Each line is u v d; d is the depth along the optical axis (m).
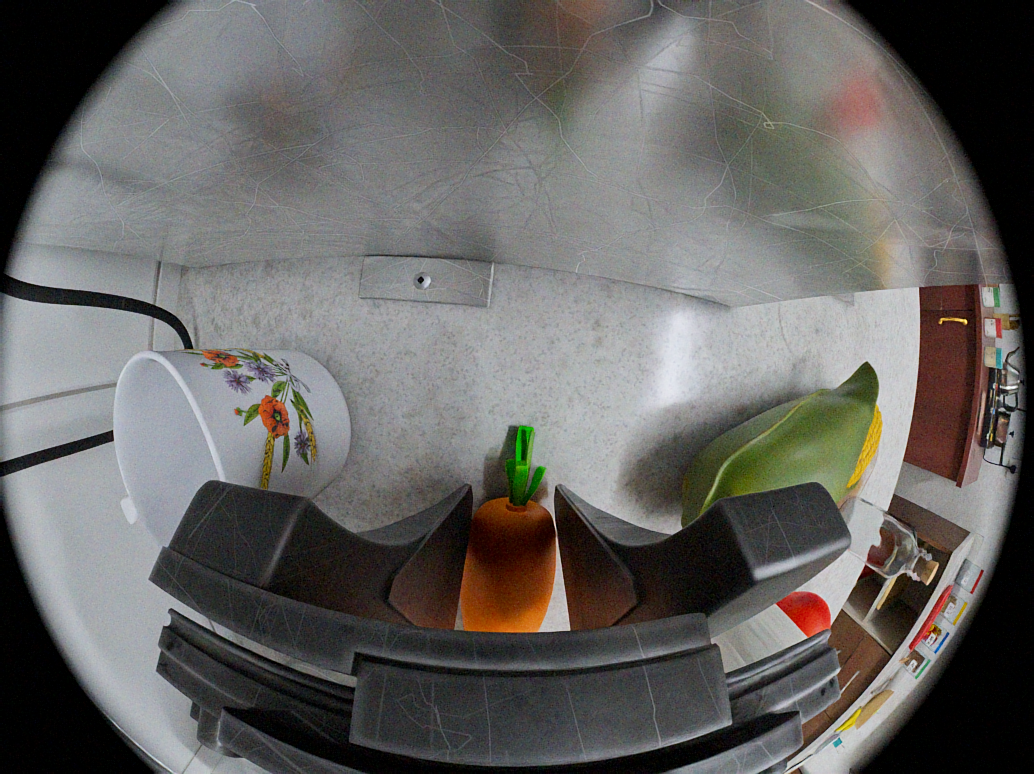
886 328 0.135
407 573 0.058
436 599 0.078
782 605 0.146
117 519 0.091
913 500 0.679
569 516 0.105
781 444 0.100
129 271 0.095
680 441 0.148
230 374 0.076
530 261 0.128
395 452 0.150
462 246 0.116
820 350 0.140
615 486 0.151
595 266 0.121
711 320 0.140
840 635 0.634
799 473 0.092
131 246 0.071
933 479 0.575
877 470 0.150
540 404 0.146
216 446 0.060
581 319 0.141
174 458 0.090
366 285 0.136
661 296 0.139
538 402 0.146
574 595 0.095
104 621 0.053
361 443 0.150
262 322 0.142
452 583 0.098
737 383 0.143
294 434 0.094
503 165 0.055
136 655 0.066
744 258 0.075
